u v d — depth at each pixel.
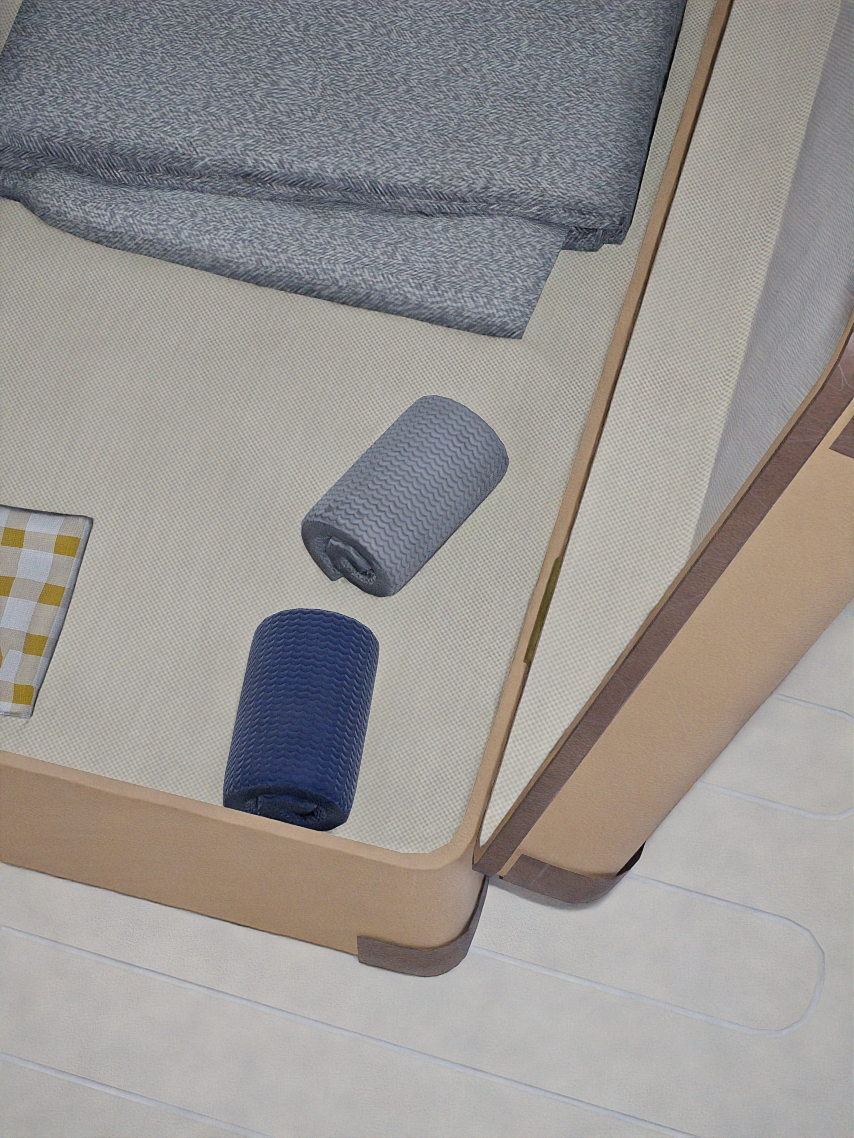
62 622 1.196
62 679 1.182
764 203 1.192
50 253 1.310
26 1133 1.080
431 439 1.184
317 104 1.319
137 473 1.240
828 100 1.160
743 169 1.198
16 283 1.300
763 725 1.180
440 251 1.278
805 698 1.187
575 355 1.276
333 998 1.111
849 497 0.740
